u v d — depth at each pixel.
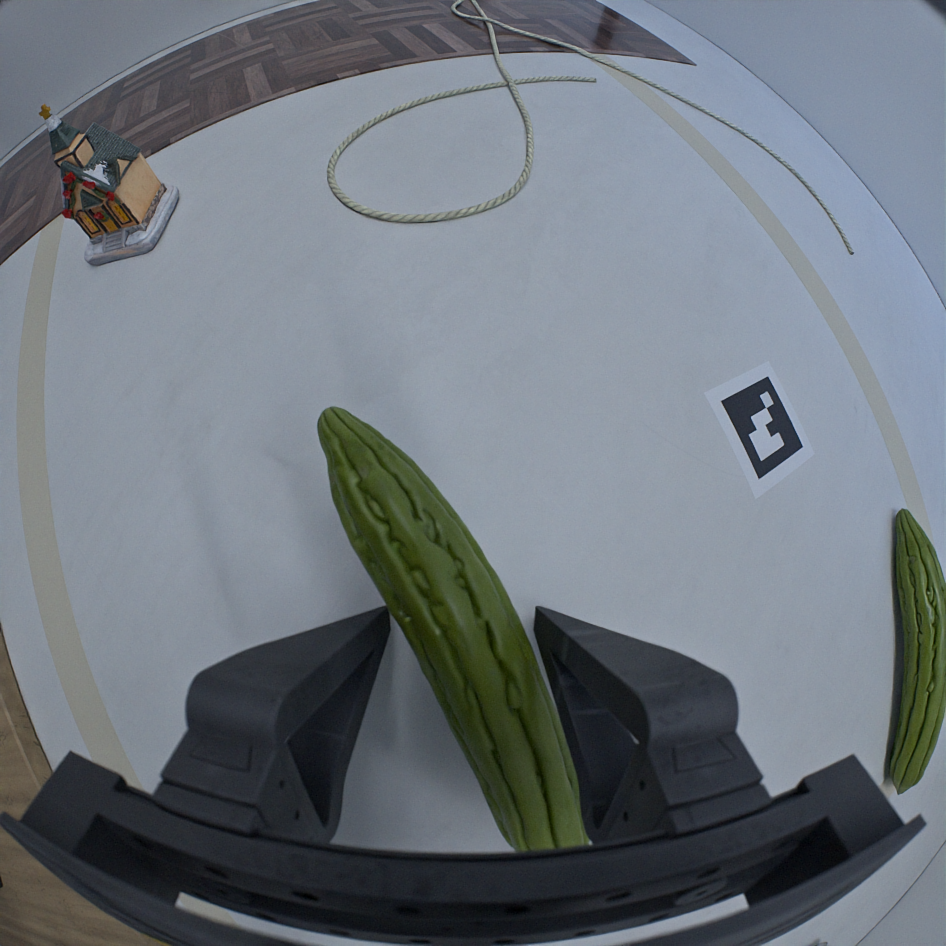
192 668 0.138
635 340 0.180
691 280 0.191
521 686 0.114
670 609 0.156
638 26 0.282
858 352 0.196
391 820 0.131
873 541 0.170
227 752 0.056
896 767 0.128
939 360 0.213
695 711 0.061
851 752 0.143
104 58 0.200
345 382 0.166
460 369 0.170
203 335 0.166
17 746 0.100
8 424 0.149
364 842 0.128
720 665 0.152
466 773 0.138
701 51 0.288
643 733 0.062
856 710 0.149
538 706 0.115
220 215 0.182
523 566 0.156
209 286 0.172
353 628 0.108
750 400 0.179
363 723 0.139
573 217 0.193
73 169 0.109
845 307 0.204
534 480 0.163
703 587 0.159
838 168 0.258
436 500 0.127
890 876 0.114
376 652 0.122
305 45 0.227
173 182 0.187
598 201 0.198
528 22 0.255
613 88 0.233
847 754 0.143
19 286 0.167
